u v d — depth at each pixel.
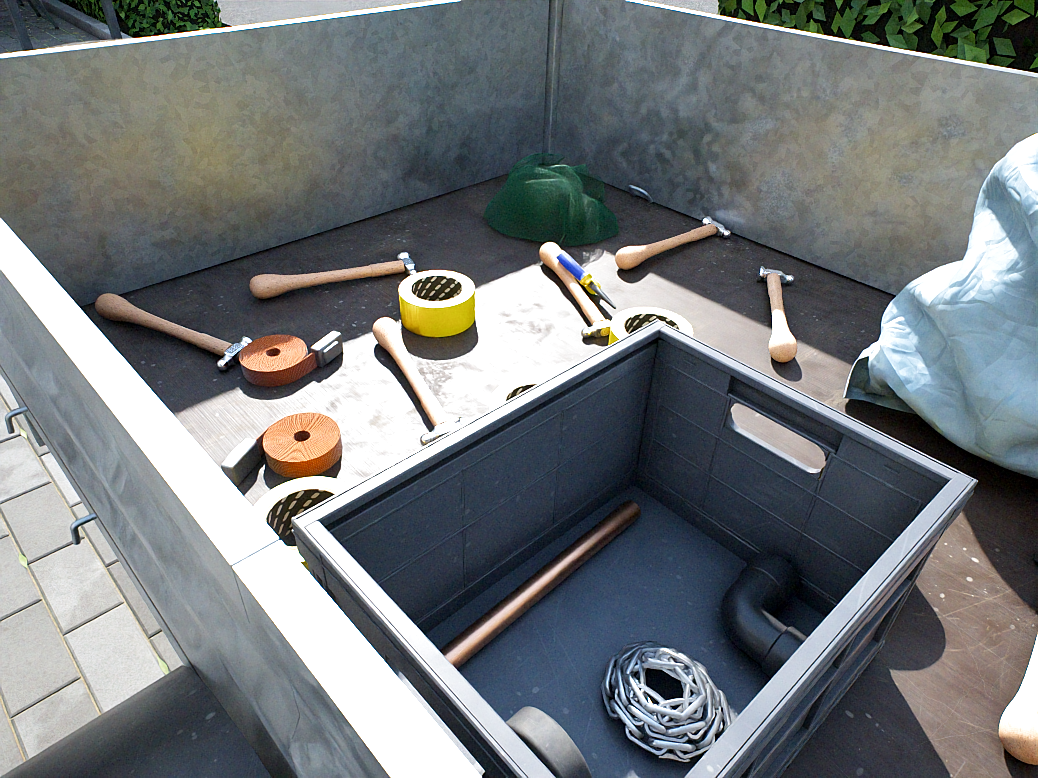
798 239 1.293
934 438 0.926
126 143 1.064
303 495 0.763
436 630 0.679
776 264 1.295
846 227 1.221
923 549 0.508
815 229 1.262
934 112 1.062
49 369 0.635
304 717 0.382
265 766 0.536
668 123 1.396
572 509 0.763
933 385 0.860
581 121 1.554
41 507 1.473
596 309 1.118
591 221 1.325
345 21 1.201
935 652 0.683
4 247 0.529
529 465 0.664
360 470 0.857
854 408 0.971
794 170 1.249
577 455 0.716
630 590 0.719
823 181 1.219
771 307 1.145
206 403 0.950
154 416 0.384
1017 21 1.285
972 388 0.793
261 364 0.978
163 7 4.651
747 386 0.669
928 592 0.737
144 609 1.288
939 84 1.044
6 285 0.521
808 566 0.691
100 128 1.033
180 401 0.952
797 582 0.688
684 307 1.170
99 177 1.060
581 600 0.708
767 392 0.641
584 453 0.724
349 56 1.232
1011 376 0.761
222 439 0.895
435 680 0.410
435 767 0.244
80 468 0.766
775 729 0.417
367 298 1.171
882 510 0.607
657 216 1.448
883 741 0.615
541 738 0.497
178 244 1.181
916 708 0.639
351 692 0.264
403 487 0.556
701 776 0.372
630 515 0.774
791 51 1.175
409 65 1.317
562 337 1.093
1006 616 0.717
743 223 1.361
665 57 1.346
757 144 1.279
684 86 1.340
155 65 1.044
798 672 0.419
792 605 0.710
